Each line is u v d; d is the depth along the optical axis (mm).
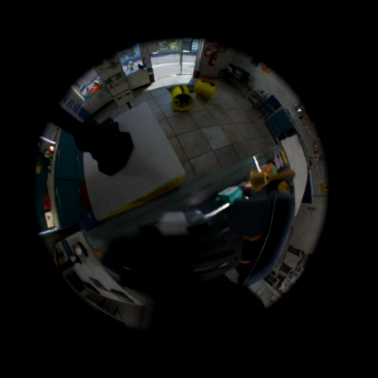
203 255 61
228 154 1218
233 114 1285
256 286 336
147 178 283
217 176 222
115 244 57
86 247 178
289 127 660
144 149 287
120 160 272
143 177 283
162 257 54
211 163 1195
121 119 288
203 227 104
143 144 287
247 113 1326
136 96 1207
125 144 275
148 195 988
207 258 76
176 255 58
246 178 692
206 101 1252
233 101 1326
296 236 428
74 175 612
